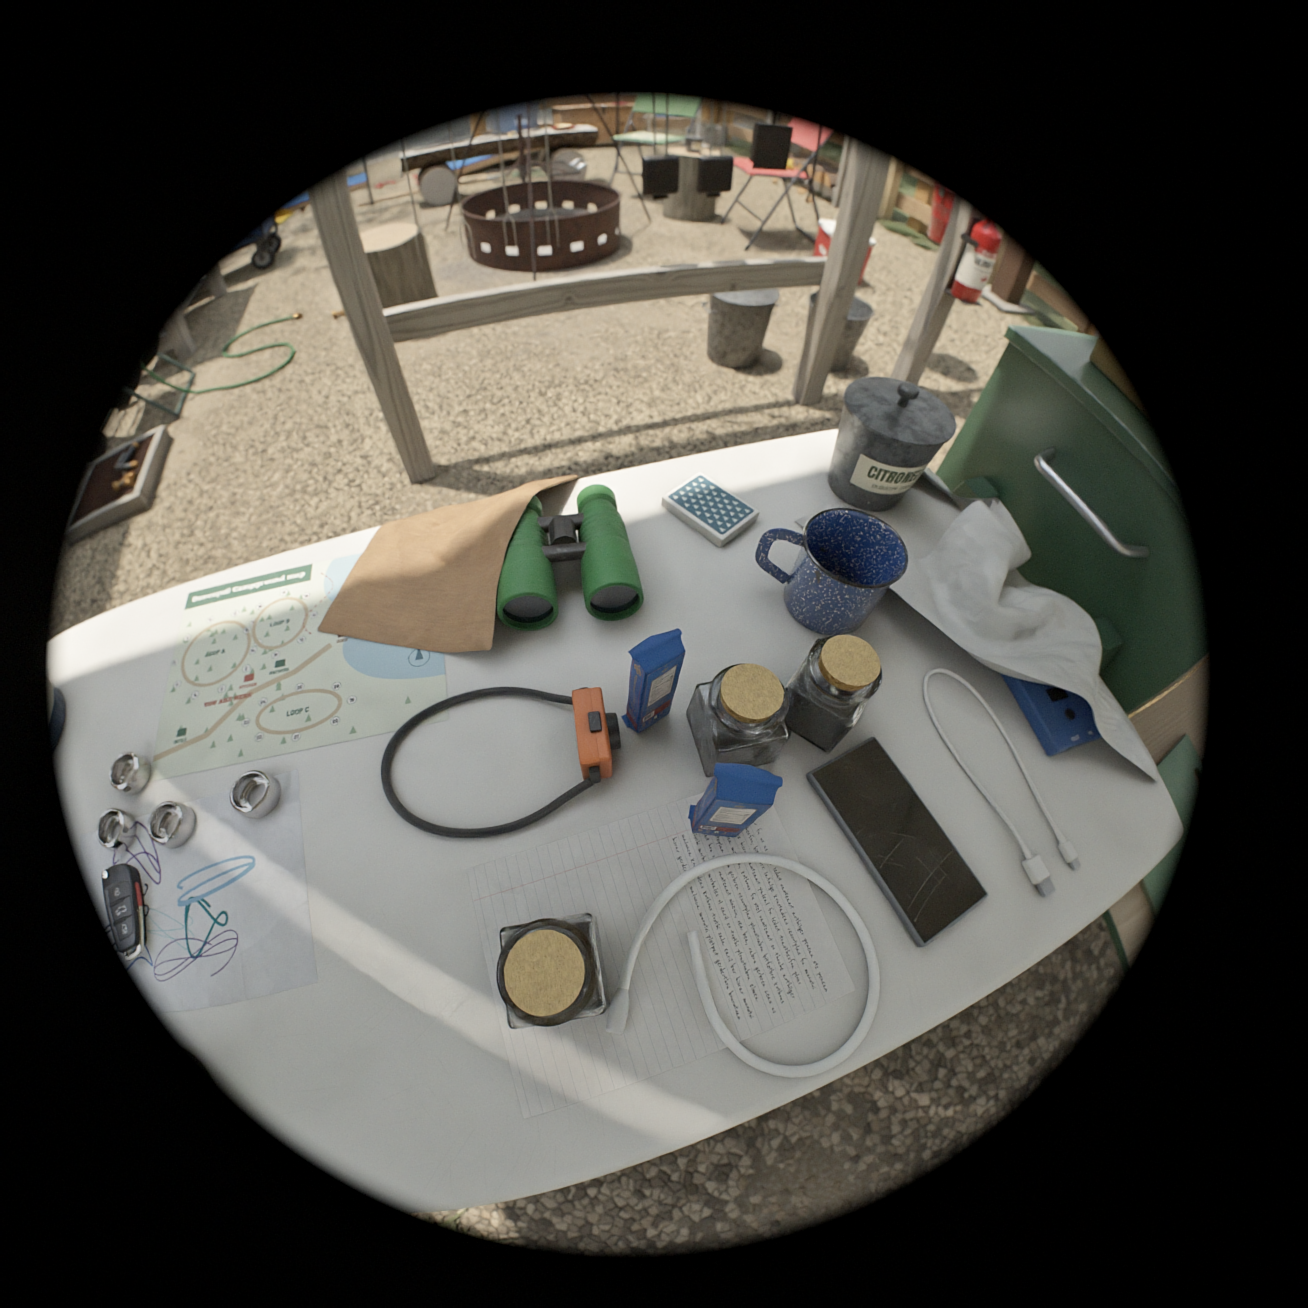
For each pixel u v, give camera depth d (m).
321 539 1.527
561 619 0.477
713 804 0.294
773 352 2.113
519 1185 0.267
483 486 1.648
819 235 2.508
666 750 0.413
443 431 1.795
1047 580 0.583
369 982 0.324
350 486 1.653
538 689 0.440
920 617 0.485
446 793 0.393
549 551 0.463
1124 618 0.496
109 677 0.438
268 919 0.341
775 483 0.577
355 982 0.324
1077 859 0.363
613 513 0.485
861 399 0.490
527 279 2.483
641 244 2.763
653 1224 0.744
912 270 2.777
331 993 0.319
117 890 0.325
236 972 0.320
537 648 0.460
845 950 0.340
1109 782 0.400
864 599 0.419
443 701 0.424
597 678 0.446
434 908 0.351
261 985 0.318
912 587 0.465
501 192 2.721
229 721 0.418
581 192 2.782
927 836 0.370
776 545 0.528
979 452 0.623
